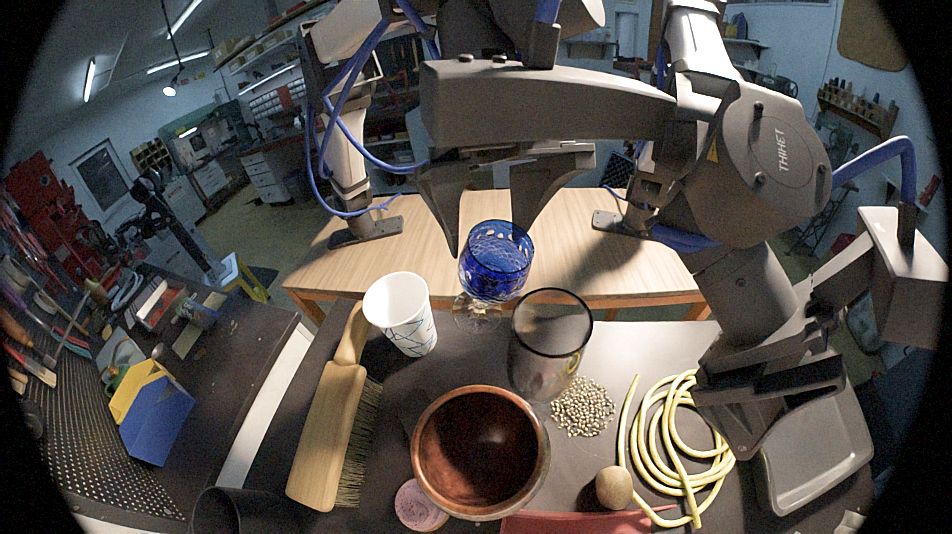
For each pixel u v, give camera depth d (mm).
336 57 254
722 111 85
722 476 155
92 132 1210
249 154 2531
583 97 84
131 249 600
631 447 226
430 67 72
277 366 411
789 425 158
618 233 508
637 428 240
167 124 2373
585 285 423
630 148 2407
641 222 471
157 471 171
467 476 139
